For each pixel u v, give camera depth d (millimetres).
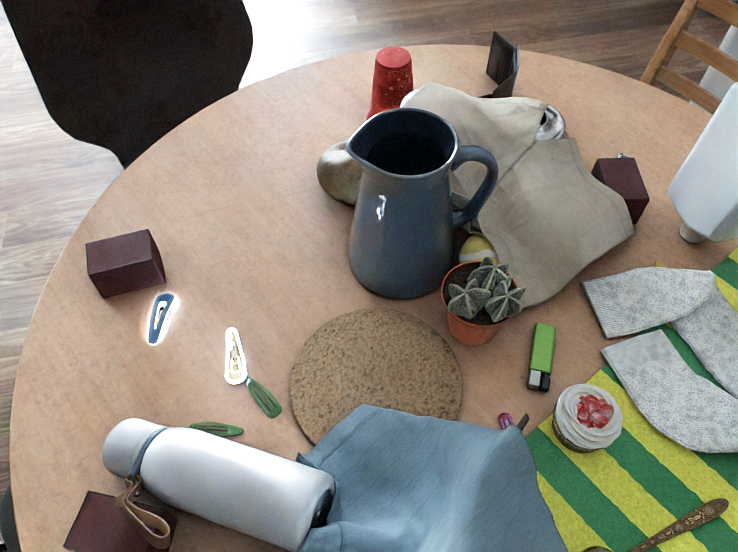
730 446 587
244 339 690
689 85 1162
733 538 560
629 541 559
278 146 874
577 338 687
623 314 694
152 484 541
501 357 674
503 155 737
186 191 824
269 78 965
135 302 721
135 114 1219
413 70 974
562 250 681
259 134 889
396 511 567
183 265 752
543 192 697
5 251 1695
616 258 752
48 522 577
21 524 576
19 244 1709
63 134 1973
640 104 921
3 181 1852
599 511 575
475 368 666
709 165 673
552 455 606
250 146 875
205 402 646
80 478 600
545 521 492
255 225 788
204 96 1293
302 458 570
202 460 534
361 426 600
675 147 866
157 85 1218
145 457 549
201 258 758
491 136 733
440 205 625
